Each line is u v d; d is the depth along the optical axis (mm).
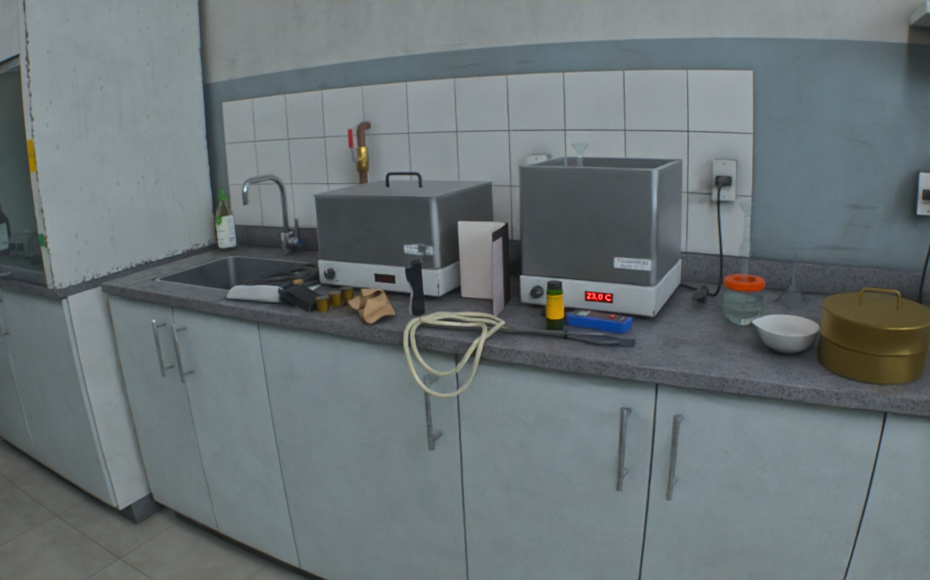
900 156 1303
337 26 1939
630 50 1552
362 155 1939
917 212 1277
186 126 2210
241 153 2249
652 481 1176
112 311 1912
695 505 1144
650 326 1303
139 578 1839
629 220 1292
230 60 2185
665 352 1163
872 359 950
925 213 1268
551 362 1193
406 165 1935
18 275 1989
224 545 2038
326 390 1517
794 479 1041
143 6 1964
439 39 1790
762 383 1014
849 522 1005
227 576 1881
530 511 1326
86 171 1874
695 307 1407
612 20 1552
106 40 1863
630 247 1305
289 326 1494
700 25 1453
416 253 1530
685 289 1545
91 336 1946
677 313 1373
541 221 1383
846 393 947
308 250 2183
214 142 2318
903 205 1326
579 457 1238
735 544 1123
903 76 1253
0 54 1715
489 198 1707
